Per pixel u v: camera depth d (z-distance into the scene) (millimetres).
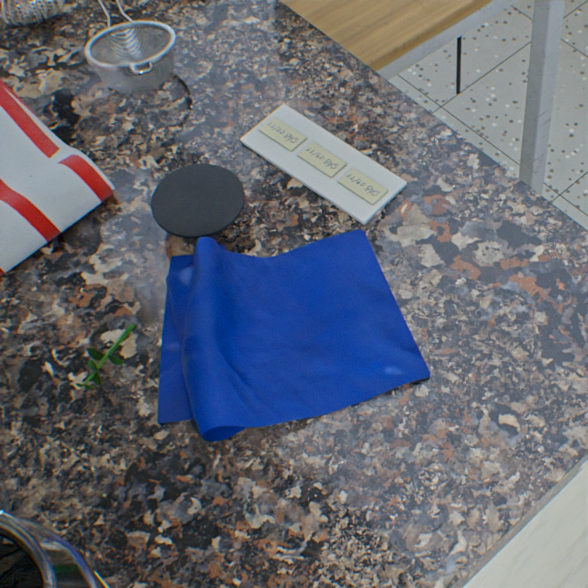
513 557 756
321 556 685
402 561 685
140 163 857
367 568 682
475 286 800
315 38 937
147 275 799
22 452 719
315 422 736
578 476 752
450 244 820
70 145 866
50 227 804
